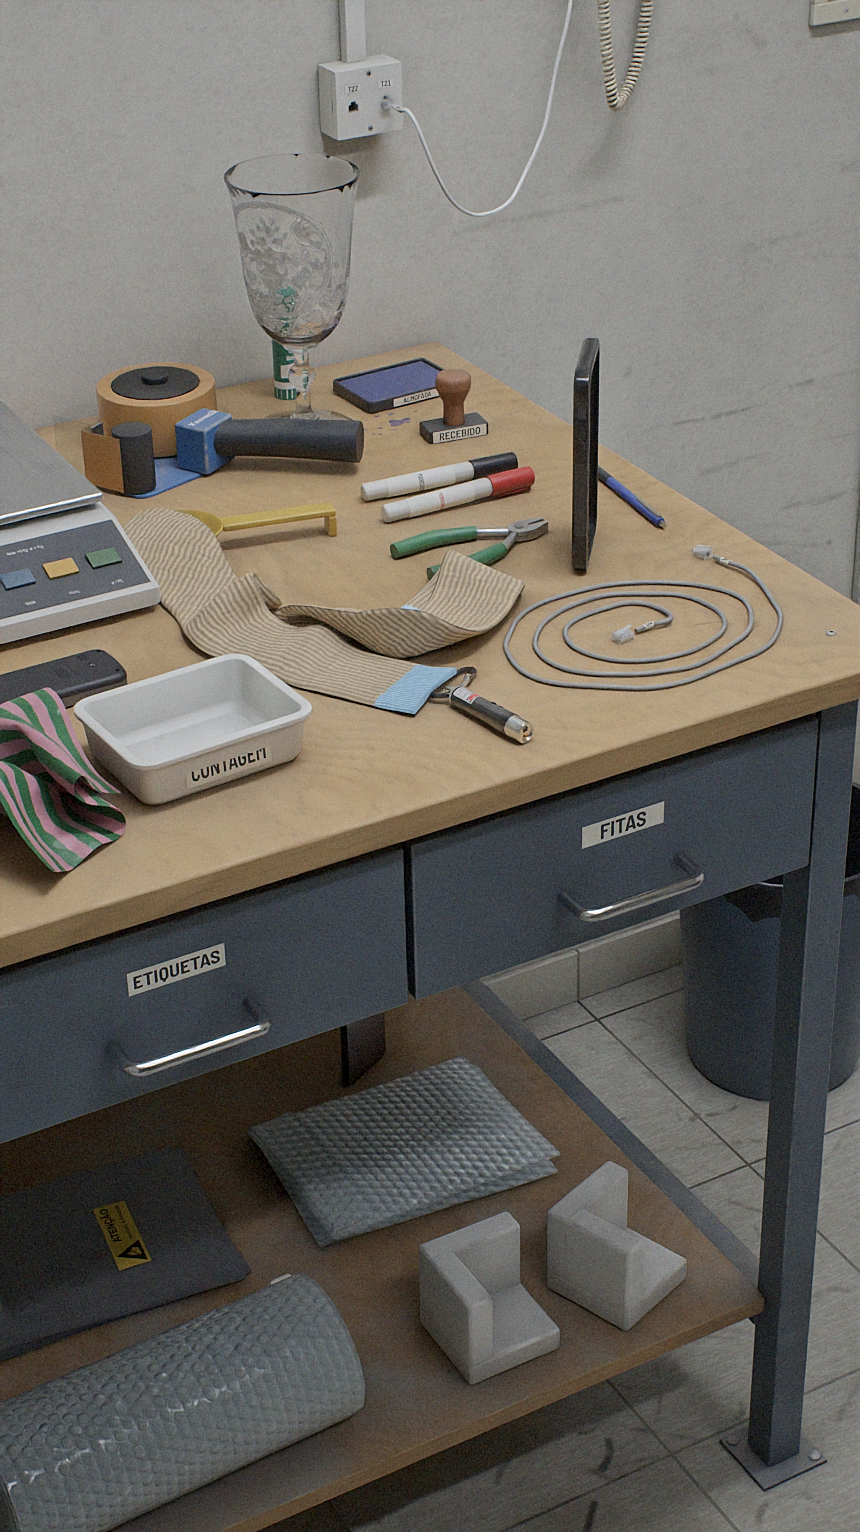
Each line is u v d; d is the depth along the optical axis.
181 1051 1.601
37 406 2.182
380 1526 2.178
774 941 2.556
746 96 2.414
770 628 1.822
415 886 1.683
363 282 2.292
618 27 2.306
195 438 2.065
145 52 2.086
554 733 1.692
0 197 2.079
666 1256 2.151
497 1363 2.054
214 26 2.106
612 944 2.841
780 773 1.813
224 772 1.629
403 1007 2.517
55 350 2.167
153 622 1.850
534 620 1.840
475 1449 2.255
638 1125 2.656
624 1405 2.299
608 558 1.930
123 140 2.111
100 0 2.046
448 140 2.270
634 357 2.488
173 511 1.954
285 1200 2.261
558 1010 2.840
